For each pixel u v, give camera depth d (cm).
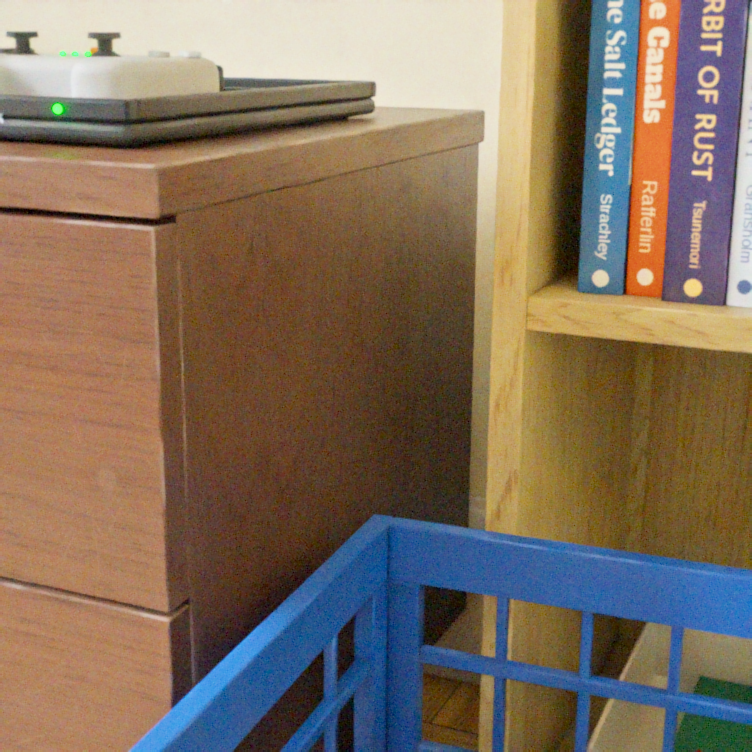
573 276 70.4
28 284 54.3
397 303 76.0
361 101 75.2
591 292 65.9
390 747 70.2
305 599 57.9
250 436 60.8
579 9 68.0
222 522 59.3
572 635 83.7
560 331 64.9
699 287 63.1
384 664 68.8
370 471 75.1
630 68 62.3
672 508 94.3
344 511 72.3
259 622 64.0
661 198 63.5
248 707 52.5
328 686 62.7
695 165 61.7
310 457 67.3
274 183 59.3
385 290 74.1
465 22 94.8
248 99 63.7
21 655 59.8
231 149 56.6
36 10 110.0
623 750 82.7
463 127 81.8
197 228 54.3
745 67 60.5
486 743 72.4
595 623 90.0
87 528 56.2
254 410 60.9
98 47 62.5
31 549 57.9
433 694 104.7
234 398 59.0
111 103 55.3
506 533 68.6
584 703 65.6
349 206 68.2
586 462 81.7
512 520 68.2
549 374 70.9
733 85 60.0
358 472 73.5
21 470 57.0
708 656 90.4
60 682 59.2
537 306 65.0
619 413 89.3
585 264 65.6
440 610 89.9
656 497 94.6
